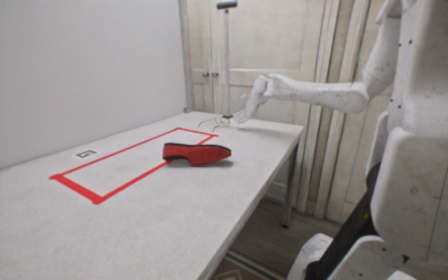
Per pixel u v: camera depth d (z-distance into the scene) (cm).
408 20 35.4
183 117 135.1
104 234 42.8
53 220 46.9
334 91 66.7
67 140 85.9
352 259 47.4
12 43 67.8
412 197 34.5
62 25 78.2
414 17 32.4
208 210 49.5
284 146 87.0
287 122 136.8
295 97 76.7
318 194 139.2
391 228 37.8
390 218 37.3
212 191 56.9
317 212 144.0
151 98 120.2
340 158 125.9
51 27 75.5
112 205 51.5
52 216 48.1
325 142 127.2
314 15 108.9
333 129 120.9
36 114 75.9
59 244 40.7
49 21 74.8
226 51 118.7
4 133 69.7
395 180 34.9
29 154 76.2
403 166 33.7
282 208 156.4
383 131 46.2
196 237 41.8
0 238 42.4
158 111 126.6
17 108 71.4
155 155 79.5
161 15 116.2
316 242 81.7
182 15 126.4
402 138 32.6
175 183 60.8
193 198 54.0
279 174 152.9
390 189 35.7
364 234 45.2
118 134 103.7
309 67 118.2
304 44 115.7
